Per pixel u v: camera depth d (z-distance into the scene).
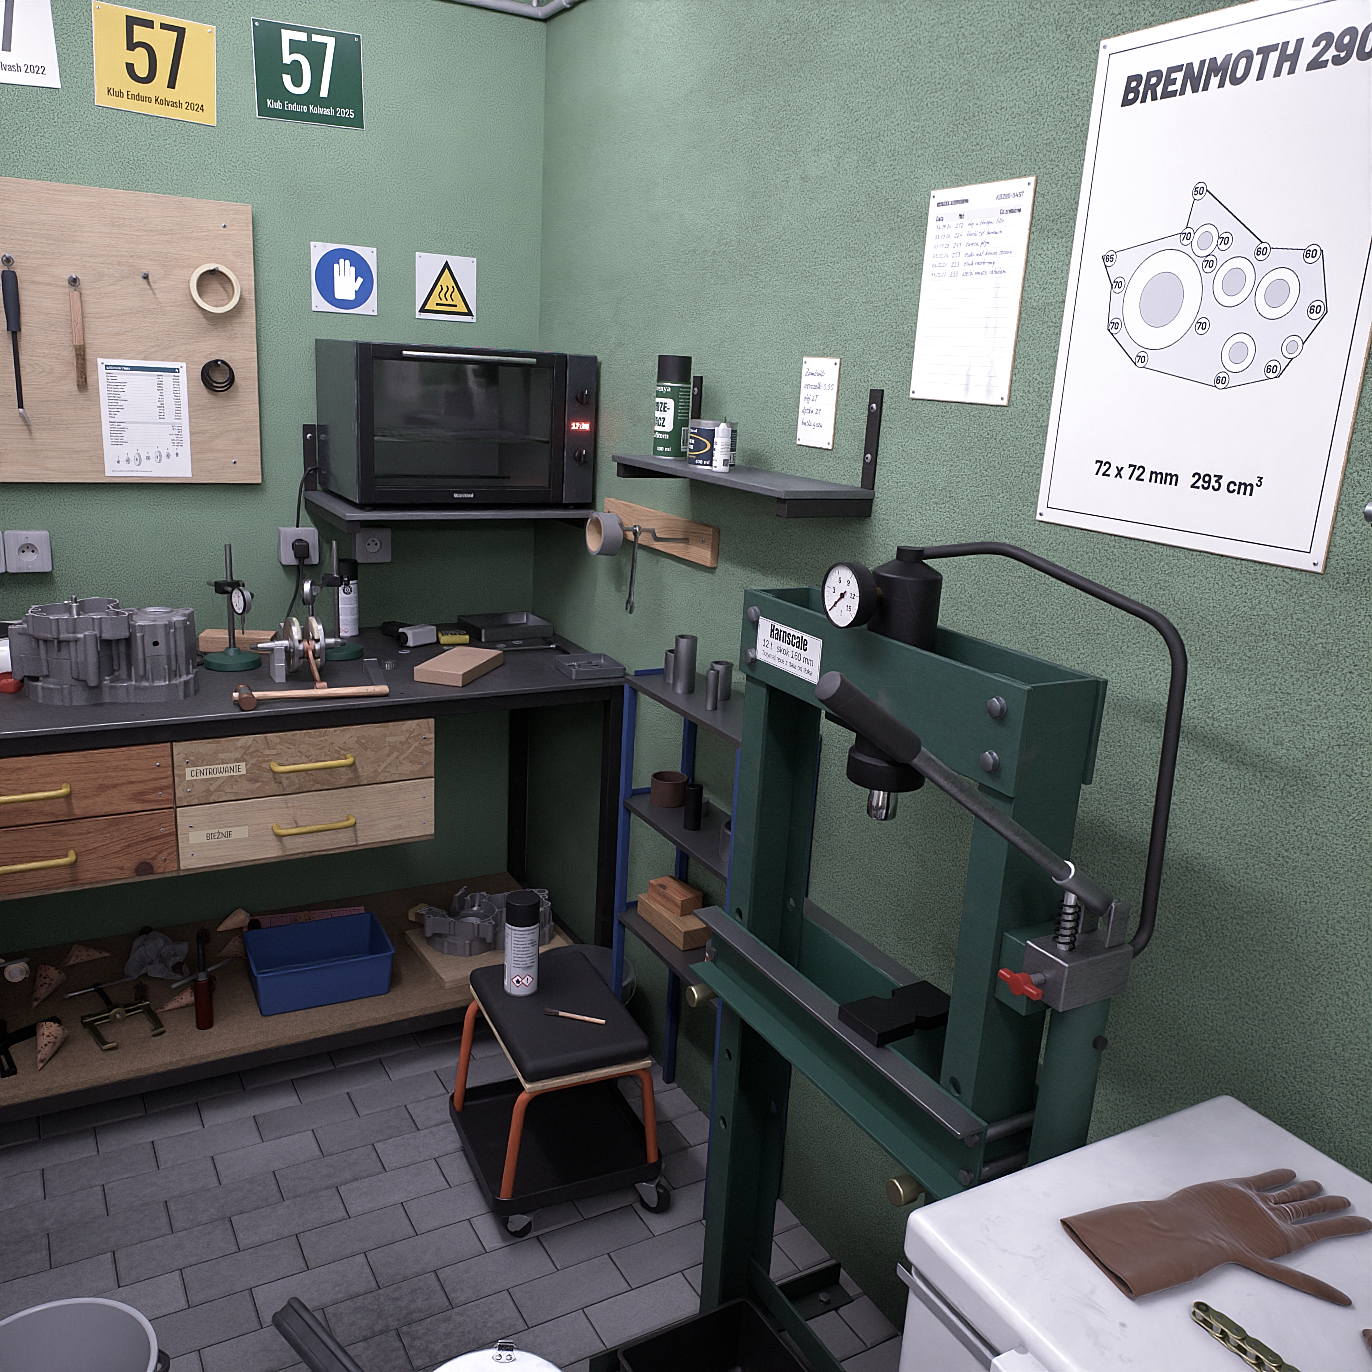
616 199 2.645
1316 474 1.275
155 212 2.569
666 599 2.590
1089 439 1.538
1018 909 1.304
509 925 2.265
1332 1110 1.321
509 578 3.221
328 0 2.651
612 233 2.676
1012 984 1.220
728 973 1.801
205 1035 2.531
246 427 2.770
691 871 2.590
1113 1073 1.593
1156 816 1.274
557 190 2.914
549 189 2.955
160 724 2.231
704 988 1.771
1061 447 1.580
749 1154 1.949
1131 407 1.477
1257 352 1.323
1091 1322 0.999
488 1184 2.181
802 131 2.028
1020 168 1.608
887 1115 1.479
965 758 1.300
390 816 2.528
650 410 2.585
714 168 2.281
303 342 2.811
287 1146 2.443
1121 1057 1.578
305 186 2.726
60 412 2.579
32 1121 2.473
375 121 2.763
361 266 2.827
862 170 1.897
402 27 2.739
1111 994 1.250
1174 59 1.385
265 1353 1.940
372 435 2.556
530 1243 2.216
